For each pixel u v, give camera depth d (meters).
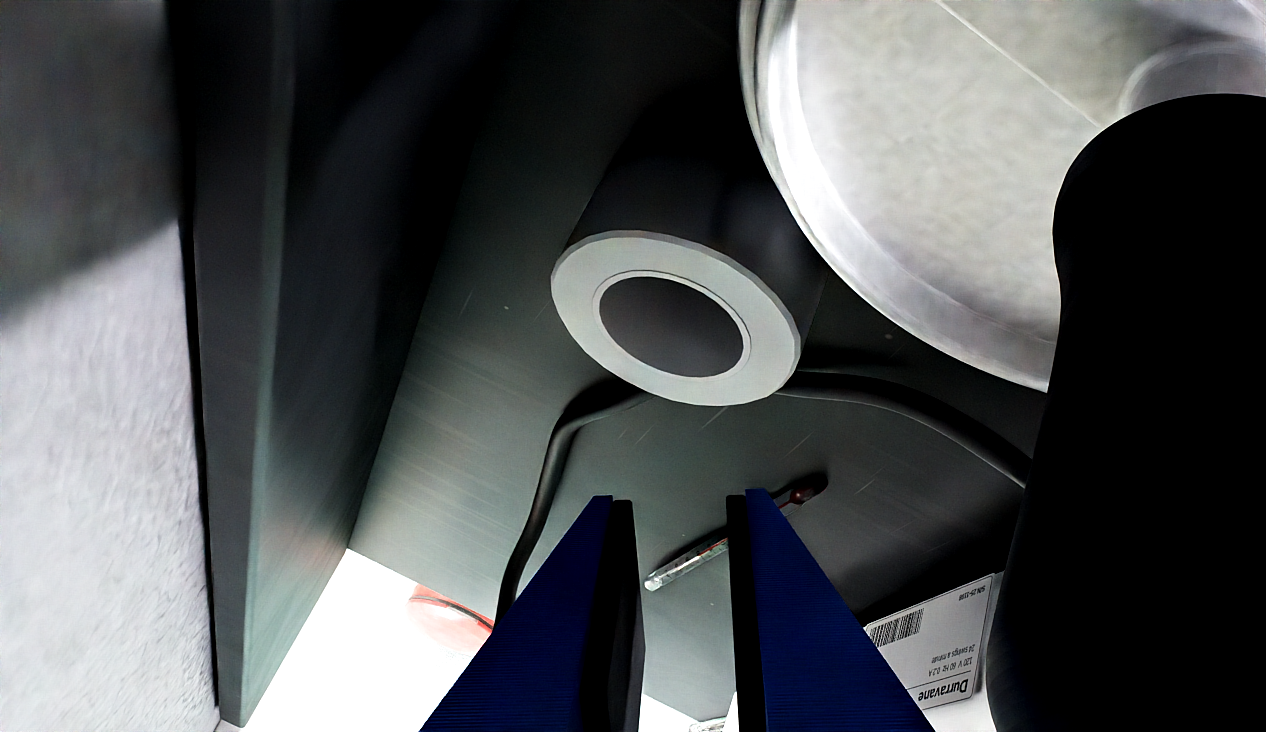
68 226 0.103
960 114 0.153
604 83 0.204
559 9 0.194
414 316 0.282
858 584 0.331
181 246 0.134
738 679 0.076
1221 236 0.104
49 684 0.178
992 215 0.166
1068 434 0.099
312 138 0.114
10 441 0.115
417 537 0.441
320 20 0.098
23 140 0.088
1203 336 0.097
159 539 0.200
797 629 0.079
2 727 0.164
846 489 0.289
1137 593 0.082
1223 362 0.094
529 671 0.077
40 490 0.130
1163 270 0.104
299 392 0.181
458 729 0.071
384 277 0.205
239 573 0.243
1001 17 0.136
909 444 0.262
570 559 0.093
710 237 0.195
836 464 0.281
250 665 0.333
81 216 0.104
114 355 0.131
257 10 0.092
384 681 2.467
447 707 0.073
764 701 0.075
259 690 0.414
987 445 0.229
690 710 0.492
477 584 0.460
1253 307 0.098
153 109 0.107
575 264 0.211
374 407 0.301
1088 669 0.081
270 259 0.126
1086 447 0.095
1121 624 0.081
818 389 0.245
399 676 2.483
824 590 0.084
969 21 0.138
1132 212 0.111
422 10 0.131
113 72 0.096
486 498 0.383
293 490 0.232
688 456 0.306
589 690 0.076
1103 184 0.116
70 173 0.098
